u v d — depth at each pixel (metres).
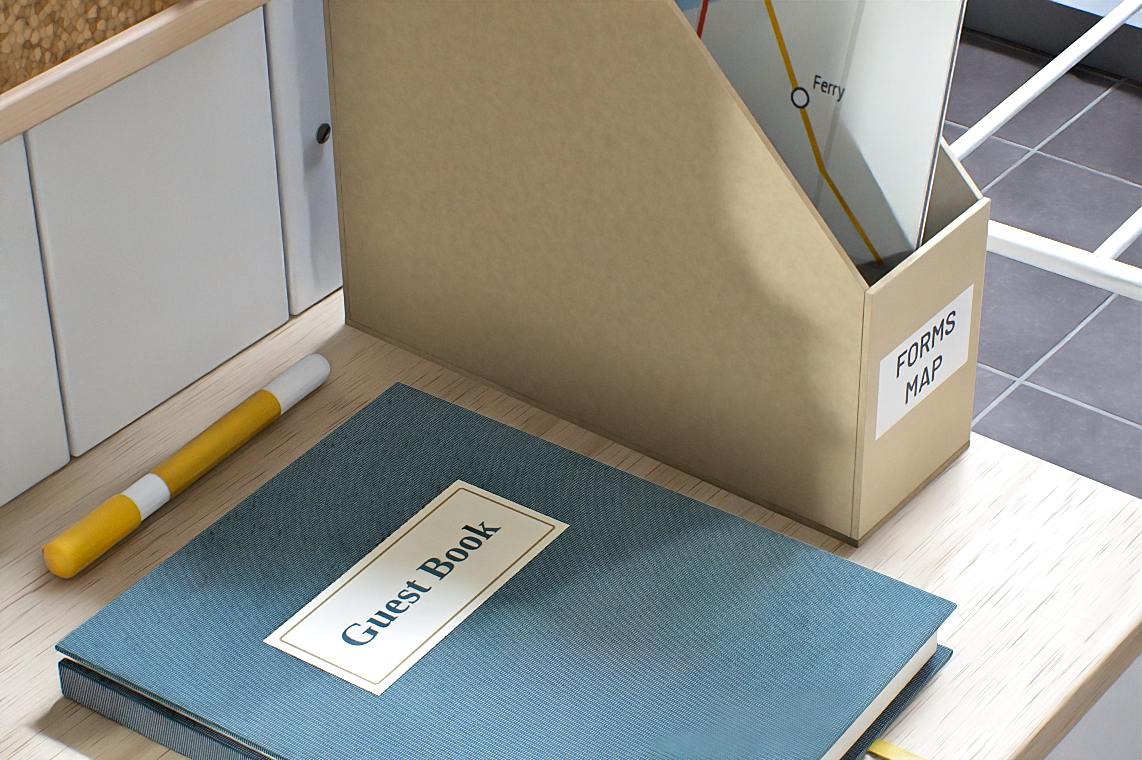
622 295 0.916
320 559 0.867
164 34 0.890
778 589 0.852
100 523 0.898
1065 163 2.822
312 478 0.903
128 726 0.831
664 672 0.820
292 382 0.968
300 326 1.017
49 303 0.913
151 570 0.897
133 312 0.945
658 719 0.803
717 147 0.858
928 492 0.927
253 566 0.865
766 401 0.897
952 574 0.890
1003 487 0.929
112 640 0.836
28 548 0.908
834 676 0.818
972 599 0.880
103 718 0.837
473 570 0.861
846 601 0.847
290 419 0.967
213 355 0.989
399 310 0.994
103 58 0.871
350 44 0.943
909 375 0.888
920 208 0.864
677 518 0.883
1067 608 0.875
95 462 0.947
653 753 0.790
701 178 0.868
